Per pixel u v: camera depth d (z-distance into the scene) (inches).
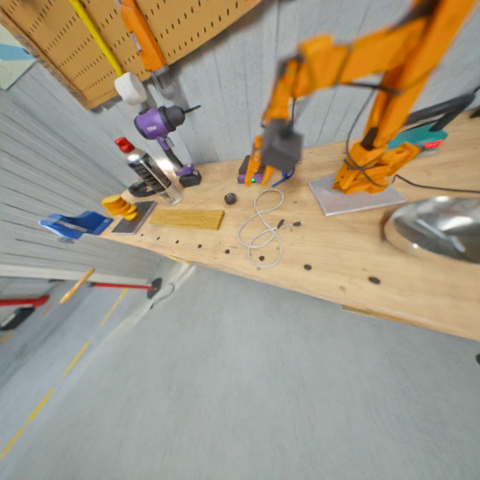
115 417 37.33
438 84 12.93
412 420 24.84
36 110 29.23
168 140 17.53
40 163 31.27
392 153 10.05
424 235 9.09
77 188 36.20
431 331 28.87
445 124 11.49
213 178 22.81
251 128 18.97
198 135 22.20
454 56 11.88
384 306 8.14
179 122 15.35
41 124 30.94
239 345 36.47
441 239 8.76
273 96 7.37
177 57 14.99
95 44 16.61
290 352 32.72
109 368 44.29
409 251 8.61
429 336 28.61
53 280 72.90
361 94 13.92
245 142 20.71
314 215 12.83
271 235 13.11
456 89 12.93
